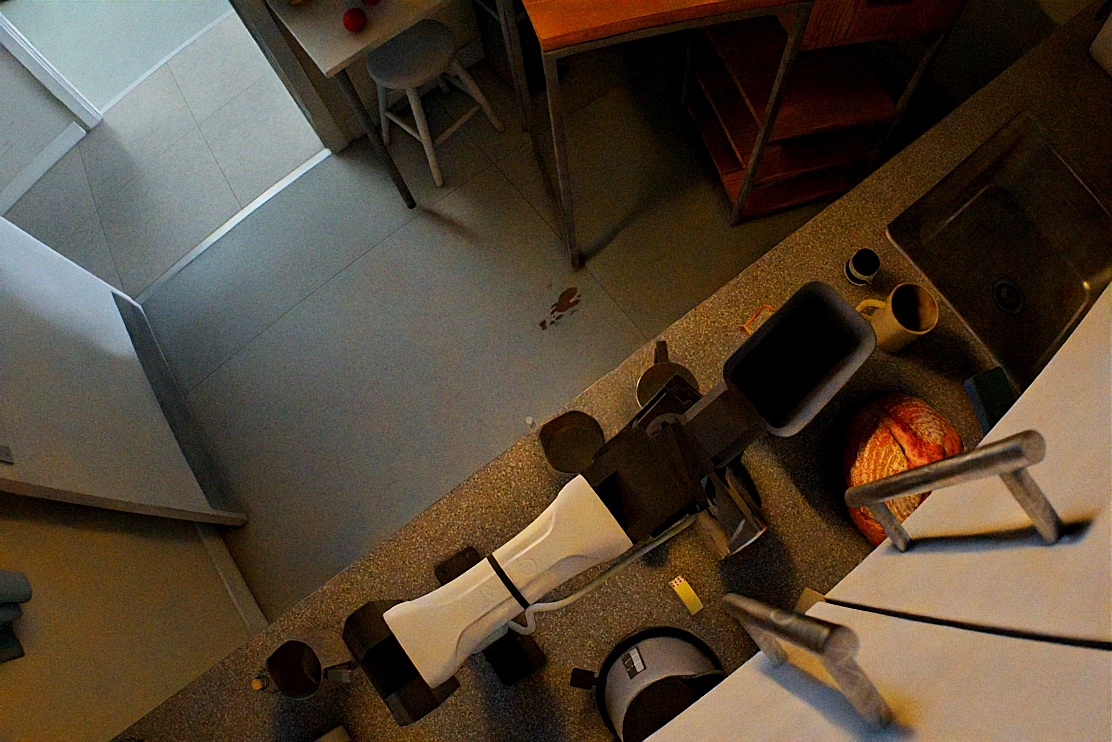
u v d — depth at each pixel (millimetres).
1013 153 1042
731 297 944
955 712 143
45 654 894
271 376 1970
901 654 202
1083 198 963
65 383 1318
